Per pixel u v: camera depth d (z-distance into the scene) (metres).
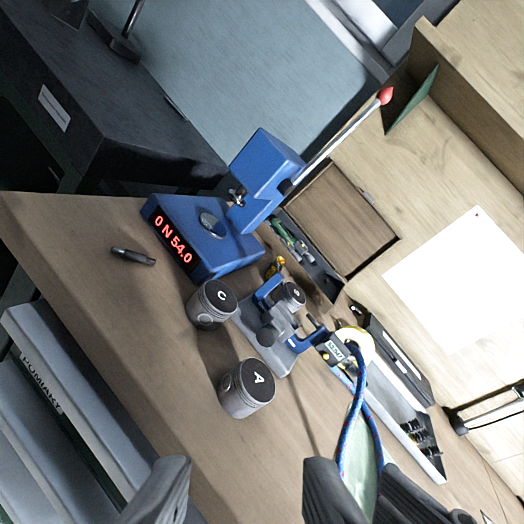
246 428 0.284
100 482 0.328
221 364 0.315
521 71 0.603
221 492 0.228
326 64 0.770
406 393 0.642
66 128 0.464
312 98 0.802
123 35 0.755
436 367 0.793
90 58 0.589
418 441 0.549
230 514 0.226
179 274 0.361
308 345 0.384
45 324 0.273
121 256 0.308
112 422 0.261
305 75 0.796
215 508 0.232
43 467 0.306
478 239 0.693
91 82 0.523
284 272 0.610
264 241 0.636
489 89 0.490
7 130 0.737
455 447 0.685
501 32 0.602
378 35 0.758
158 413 0.234
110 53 0.696
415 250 0.752
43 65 0.453
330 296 0.709
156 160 0.563
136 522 0.070
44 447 0.316
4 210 0.254
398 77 0.685
